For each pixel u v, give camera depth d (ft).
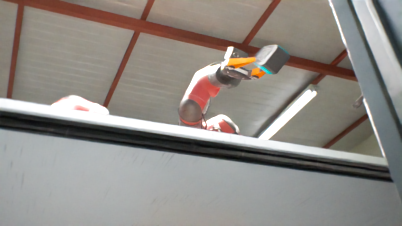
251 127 16.186
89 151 3.388
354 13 3.200
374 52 2.877
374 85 2.792
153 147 3.192
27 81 13.472
